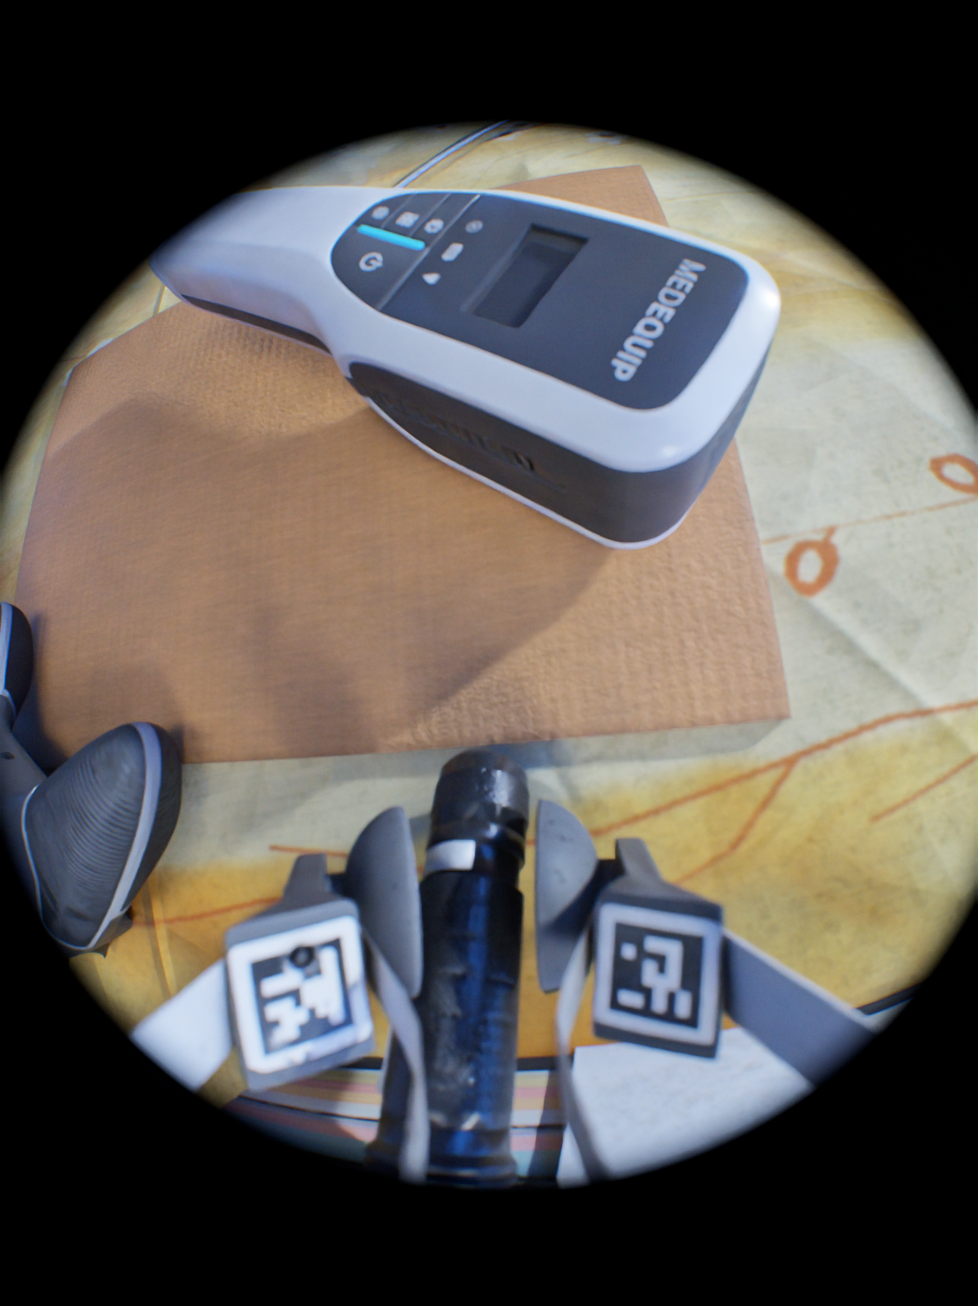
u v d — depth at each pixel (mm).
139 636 173
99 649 178
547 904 83
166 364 200
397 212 106
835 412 135
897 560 125
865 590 126
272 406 178
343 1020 62
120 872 124
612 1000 67
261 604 163
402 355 102
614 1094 99
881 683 121
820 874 117
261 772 156
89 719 173
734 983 61
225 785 158
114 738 128
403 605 151
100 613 181
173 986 150
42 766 176
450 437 125
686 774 129
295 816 151
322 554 161
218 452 180
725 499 135
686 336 85
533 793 136
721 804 125
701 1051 59
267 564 165
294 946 62
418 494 157
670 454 86
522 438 102
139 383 203
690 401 84
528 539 146
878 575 126
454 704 142
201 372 192
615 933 69
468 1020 79
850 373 136
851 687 123
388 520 157
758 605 128
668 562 136
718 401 85
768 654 126
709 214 157
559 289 93
